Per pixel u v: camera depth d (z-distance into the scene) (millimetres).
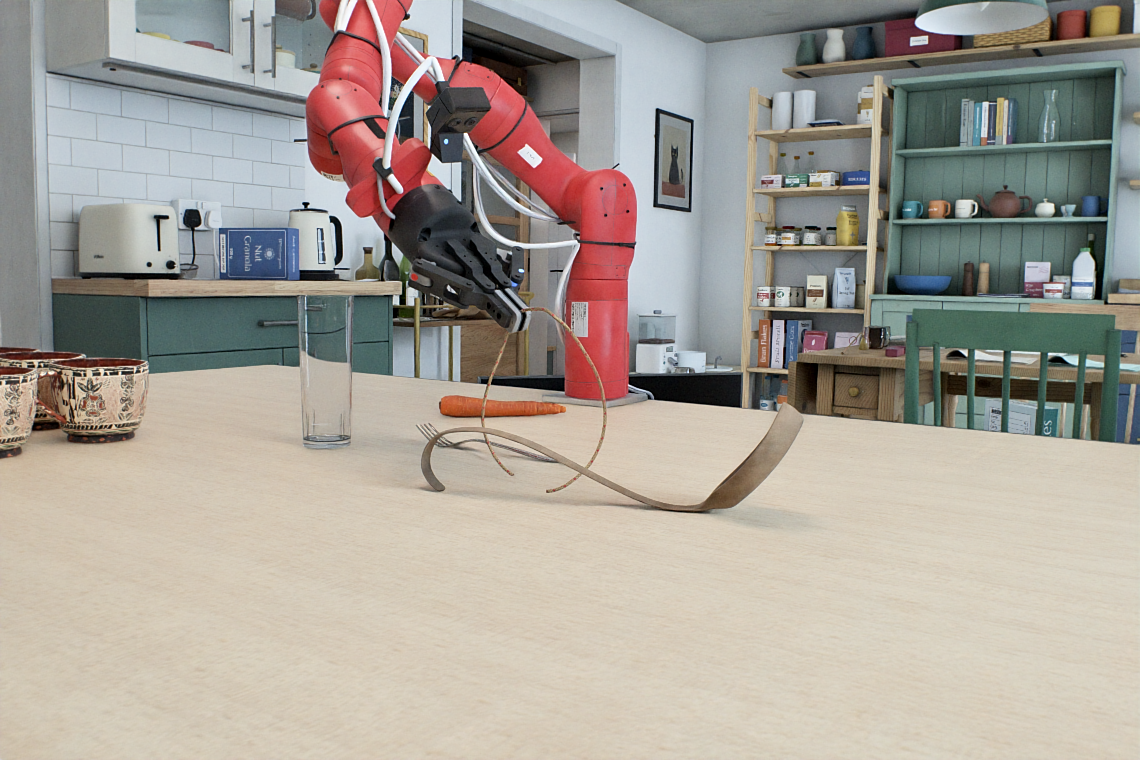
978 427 4567
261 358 2684
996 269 4859
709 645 489
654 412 1362
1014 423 2092
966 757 373
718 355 5776
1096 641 498
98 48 2386
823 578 603
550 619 524
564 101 6224
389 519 735
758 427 1235
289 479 873
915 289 4811
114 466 916
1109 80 4513
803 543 685
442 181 3860
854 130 4946
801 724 401
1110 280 4521
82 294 2508
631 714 409
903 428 1245
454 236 929
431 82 1298
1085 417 3045
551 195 1442
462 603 547
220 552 638
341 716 402
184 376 1743
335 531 697
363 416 1277
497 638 494
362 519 733
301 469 919
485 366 6119
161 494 803
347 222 3460
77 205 2624
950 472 953
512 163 1384
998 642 496
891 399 2375
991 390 2636
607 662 465
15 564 600
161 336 2422
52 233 2572
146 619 510
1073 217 4488
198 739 378
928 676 452
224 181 3010
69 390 1015
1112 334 1796
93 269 2501
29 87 2508
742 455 1032
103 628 495
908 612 542
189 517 729
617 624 517
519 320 867
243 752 369
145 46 2442
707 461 995
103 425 1031
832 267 5357
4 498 776
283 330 2740
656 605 549
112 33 2366
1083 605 555
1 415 924
